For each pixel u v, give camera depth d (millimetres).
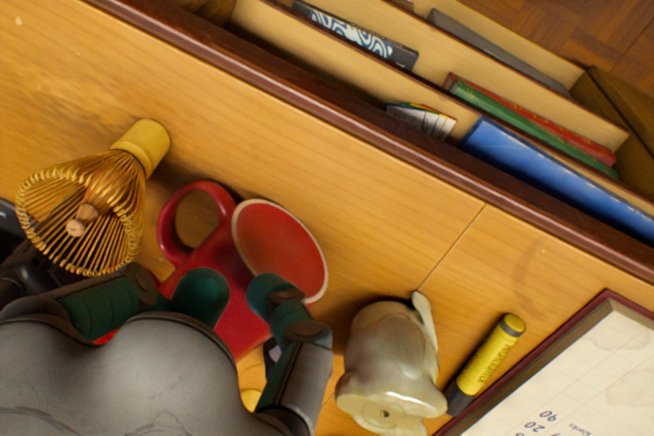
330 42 599
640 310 392
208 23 351
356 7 835
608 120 884
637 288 385
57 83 357
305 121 348
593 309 397
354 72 614
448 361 451
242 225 344
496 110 810
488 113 634
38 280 324
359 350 376
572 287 392
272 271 337
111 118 366
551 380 424
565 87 1135
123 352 149
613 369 409
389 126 357
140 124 354
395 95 622
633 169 845
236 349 361
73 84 355
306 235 385
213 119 356
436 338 398
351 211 381
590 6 1147
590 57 1203
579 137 873
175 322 158
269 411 190
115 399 144
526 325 418
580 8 1151
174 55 335
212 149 368
